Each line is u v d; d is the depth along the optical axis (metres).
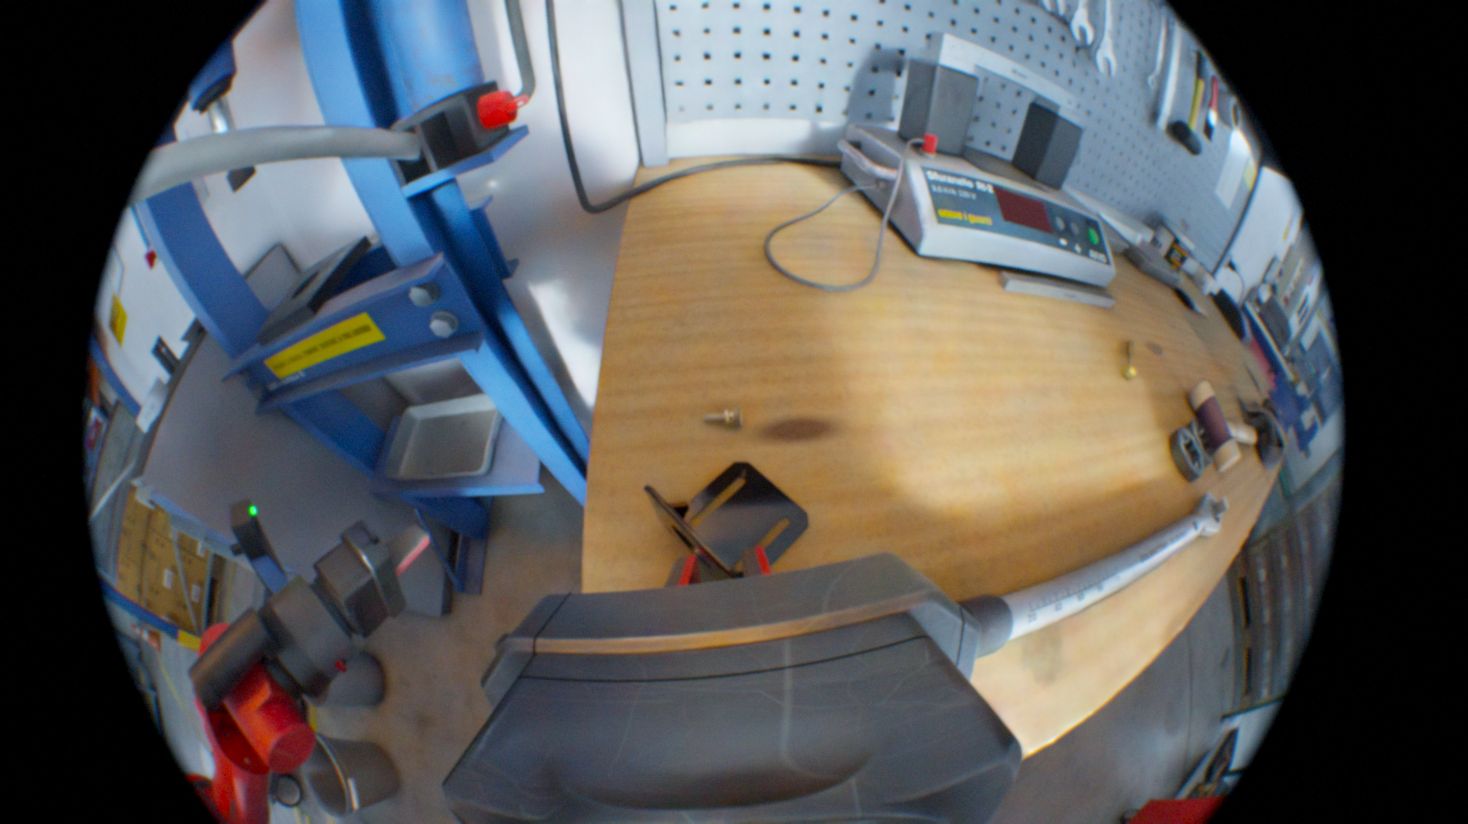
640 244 0.314
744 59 0.322
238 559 0.326
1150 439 0.185
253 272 0.302
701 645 0.064
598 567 0.167
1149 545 0.123
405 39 0.106
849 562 0.085
